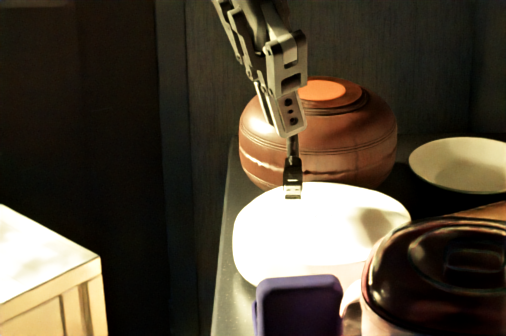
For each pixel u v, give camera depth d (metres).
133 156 1.706
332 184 0.814
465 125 1.680
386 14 1.607
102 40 1.628
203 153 1.702
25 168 1.716
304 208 0.773
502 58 1.402
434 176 0.894
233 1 0.719
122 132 1.690
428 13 1.606
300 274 0.711
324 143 0.812
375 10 1.605
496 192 0.830
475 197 0.837
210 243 1.768
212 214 1.746
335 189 0.804
